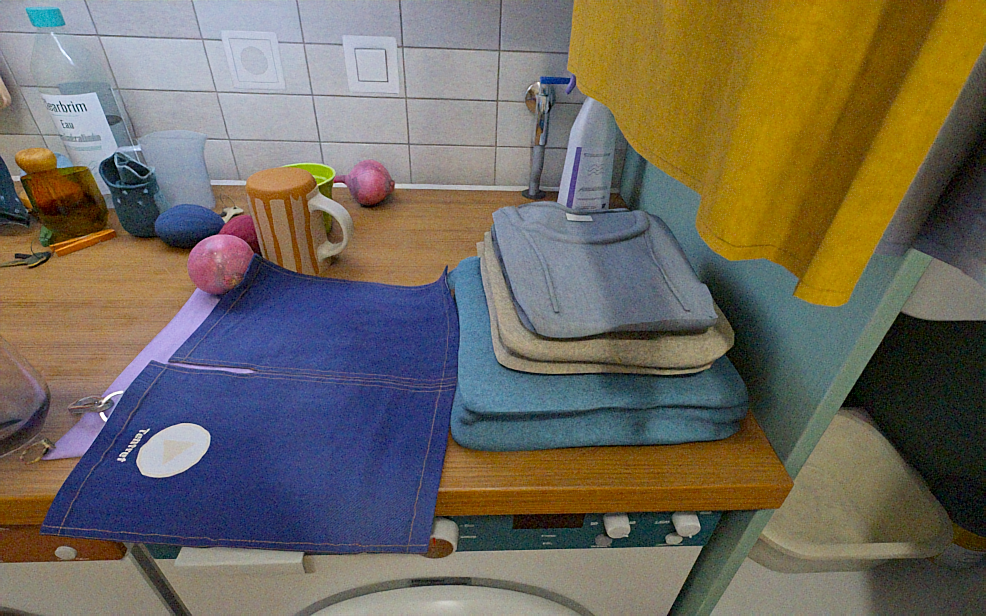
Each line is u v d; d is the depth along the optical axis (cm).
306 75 80.2
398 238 75.9
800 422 42.9
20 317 57.2
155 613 60.3
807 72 16.7
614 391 42.9
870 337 36.4
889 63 15.9
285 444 43.9
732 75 20.0
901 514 87.7
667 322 40.1
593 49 41.7
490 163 89.9
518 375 43.7
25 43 75.8
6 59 76.9
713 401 43.9
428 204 86.1
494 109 84.6
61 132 72.6
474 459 44.0
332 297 62.1
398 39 77.8
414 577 58.3
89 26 74.9
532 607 59.4
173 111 82.3
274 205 59.4
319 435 44.8
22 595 56.4
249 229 66.8
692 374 45.8
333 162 88.5
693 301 43.4
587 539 54.5
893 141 15.0
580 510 44.0
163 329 56.1
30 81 78.8
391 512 40.3
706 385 44.9
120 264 66.9
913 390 105.6
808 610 81.3
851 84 16.9
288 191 59.4
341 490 40.8
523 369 43.0
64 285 62.5
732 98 19.7
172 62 78.2
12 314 57.5
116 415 44.5
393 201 86.5
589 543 55.0
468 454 44.4
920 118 14.5
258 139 85.6
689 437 45.6
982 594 84.5
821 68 16.7
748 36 18.6
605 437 44.4
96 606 58.7
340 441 44.4
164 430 44.3
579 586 61.4
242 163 87.8
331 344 54.8
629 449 45.6
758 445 46.6
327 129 85.2
